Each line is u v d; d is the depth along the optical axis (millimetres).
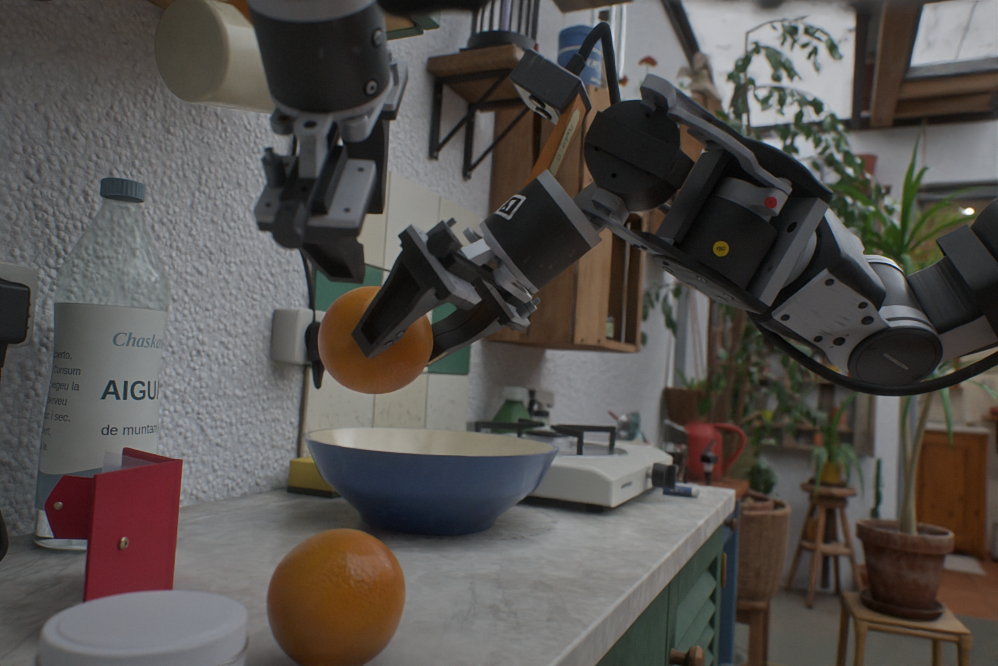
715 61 3228
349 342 443
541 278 442
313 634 349
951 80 3297
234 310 827
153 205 725
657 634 717
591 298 1328
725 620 1948
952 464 4718
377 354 434
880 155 3750
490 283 464
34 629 411
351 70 308
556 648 431
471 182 1341
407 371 458
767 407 3877
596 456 962
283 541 643
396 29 733
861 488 3517
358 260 372
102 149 674
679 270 461
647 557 666
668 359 2897
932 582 1801
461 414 1312
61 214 639
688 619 891
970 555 4659
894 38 2808
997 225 459
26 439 620
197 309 780
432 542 673
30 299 577
